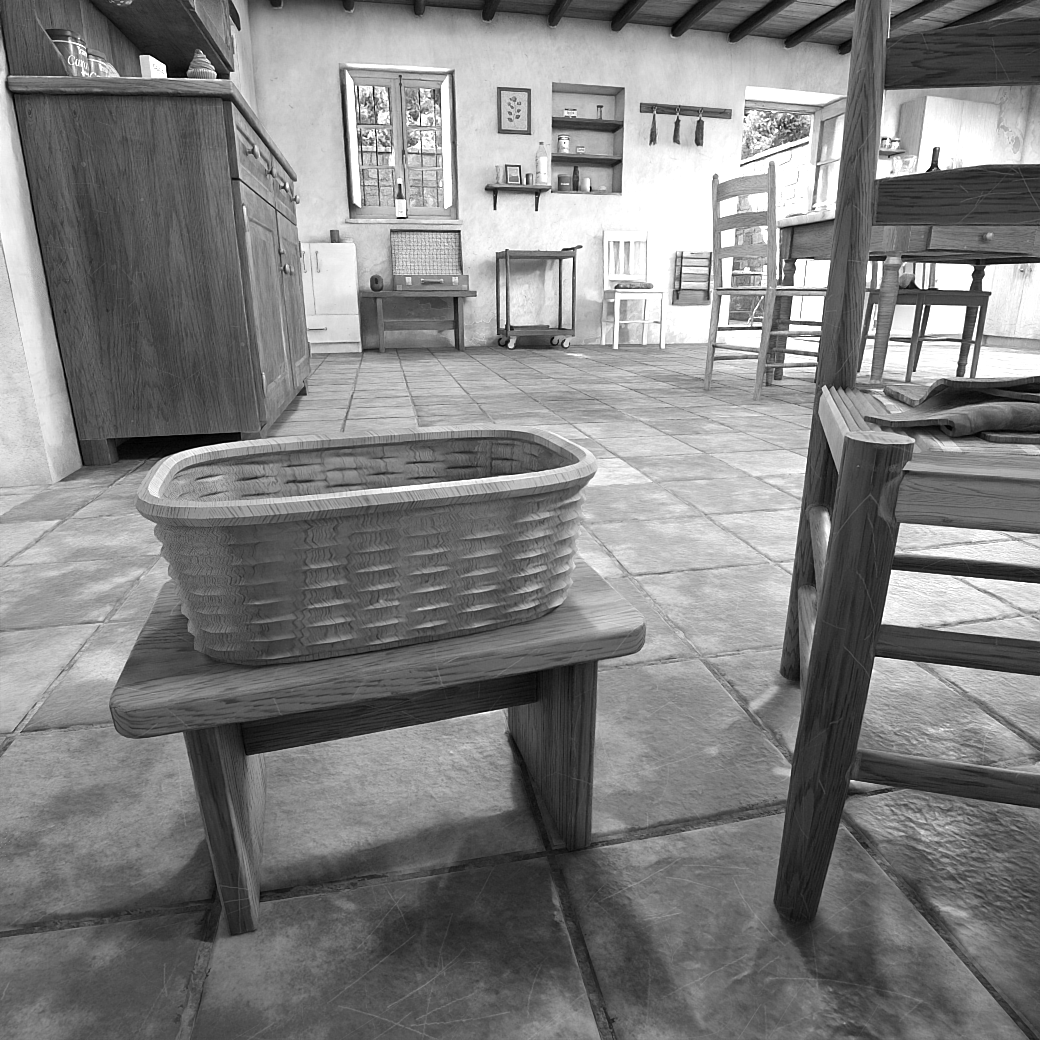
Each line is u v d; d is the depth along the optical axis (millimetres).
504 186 5047
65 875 489
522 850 522
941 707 696
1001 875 488
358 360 4413
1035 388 444
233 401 1730
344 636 408
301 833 535
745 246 2646
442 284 4864
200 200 1570
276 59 4623
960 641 374
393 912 466
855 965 423
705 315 5893
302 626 395
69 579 1015
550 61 4997
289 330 2311
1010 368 4099
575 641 439
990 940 437
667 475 1603
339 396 2849
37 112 1443
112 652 807
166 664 404
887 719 677
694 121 5354
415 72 4953
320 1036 383
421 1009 400
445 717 532
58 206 1510
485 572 423
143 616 900
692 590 981
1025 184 569
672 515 1312
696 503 1386
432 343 5479
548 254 5003
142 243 1572
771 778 596
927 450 385
